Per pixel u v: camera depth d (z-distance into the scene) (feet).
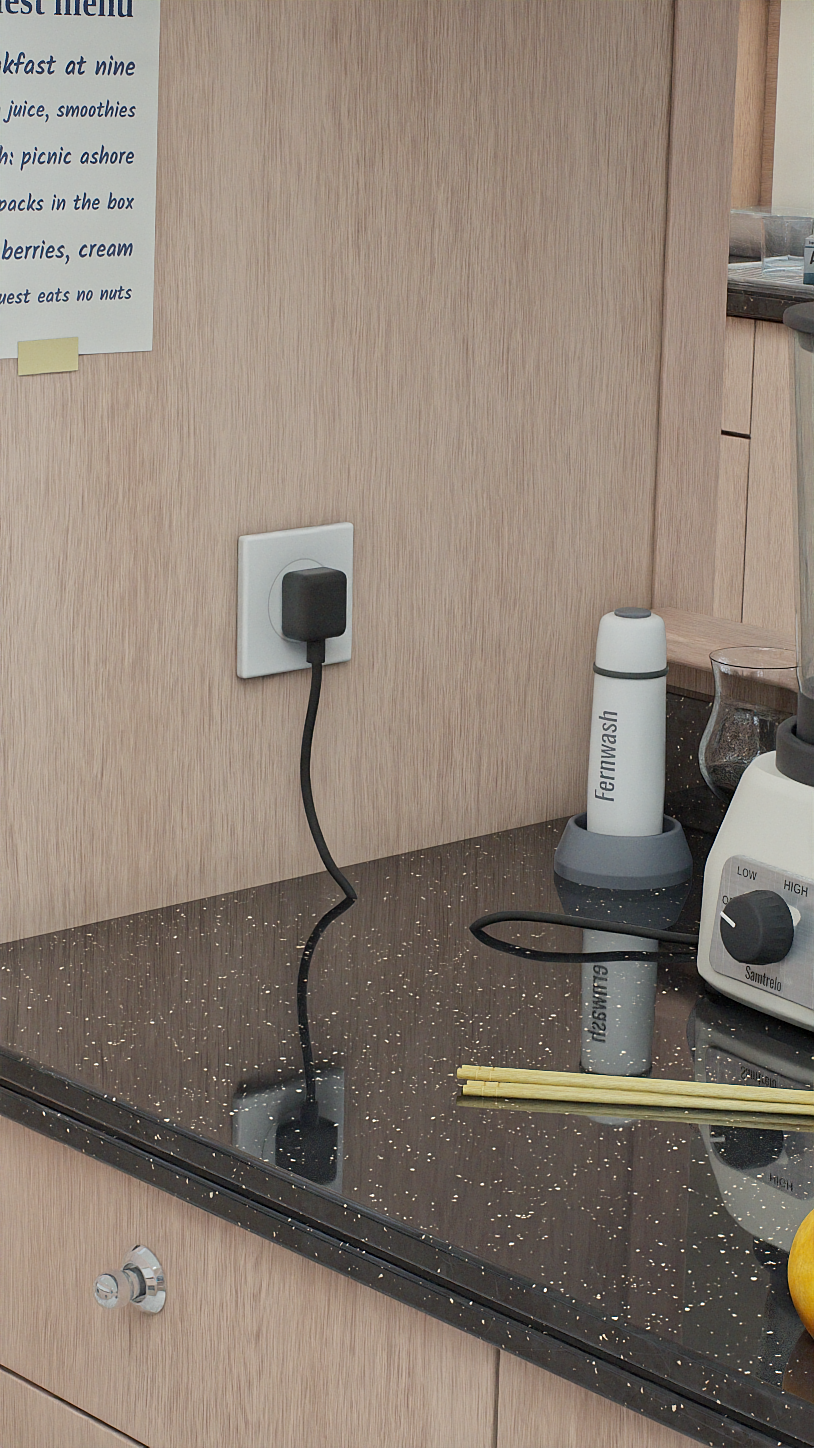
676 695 6.978
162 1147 5.264
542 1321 4.651
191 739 6.365
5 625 6.021
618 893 6.528
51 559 6.062
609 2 6.738
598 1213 4.912
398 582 6.648
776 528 16.788
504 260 6.677
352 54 6.314
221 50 6.104
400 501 6.611
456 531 6.729
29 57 5.824
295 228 6.300
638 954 6.146
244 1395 5.278
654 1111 5.337
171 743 6.333
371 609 6.613
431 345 6.588
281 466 6.387
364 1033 5.680
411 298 6.529
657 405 7.053
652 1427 4.586
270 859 6.558
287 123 6.239
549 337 6.802
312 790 6.598
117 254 6.031
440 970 6.028
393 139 6.422
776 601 16.858
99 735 6.213
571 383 6.869
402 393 6.561
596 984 5.967
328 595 6.382
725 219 7.061
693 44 6.898
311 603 6.357
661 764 6.599
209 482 6.276
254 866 6.533
